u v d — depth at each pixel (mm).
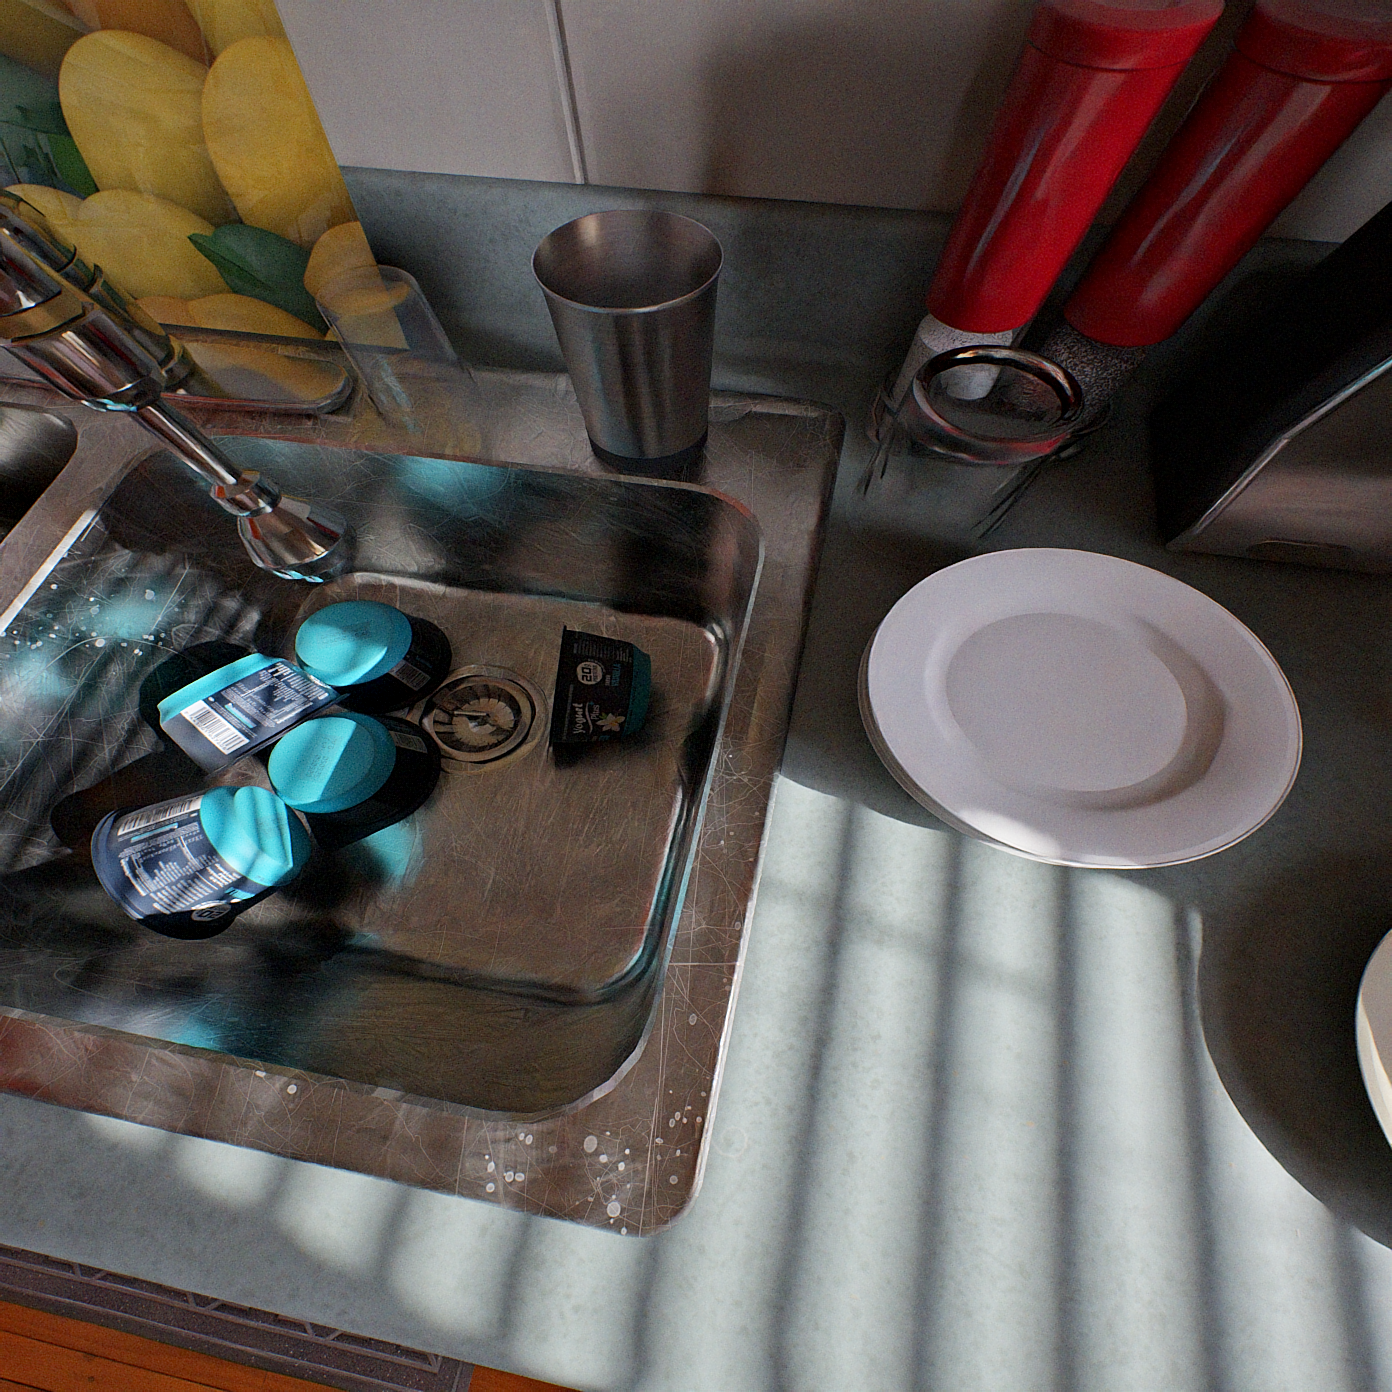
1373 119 248
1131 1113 222
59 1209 217
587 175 319
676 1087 226
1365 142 255
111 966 306
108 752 379
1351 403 240
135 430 367
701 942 246
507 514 401
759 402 364
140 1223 215
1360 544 291
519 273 363
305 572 261
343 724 405
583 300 293
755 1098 227
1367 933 245
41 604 330
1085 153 207
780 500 336
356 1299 205
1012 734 256
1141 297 250
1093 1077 227
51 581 332
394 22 271
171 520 388
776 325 368
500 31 268
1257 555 307
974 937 247
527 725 465
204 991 294
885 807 269
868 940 248
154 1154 224
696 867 258
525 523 408
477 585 505
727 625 454
